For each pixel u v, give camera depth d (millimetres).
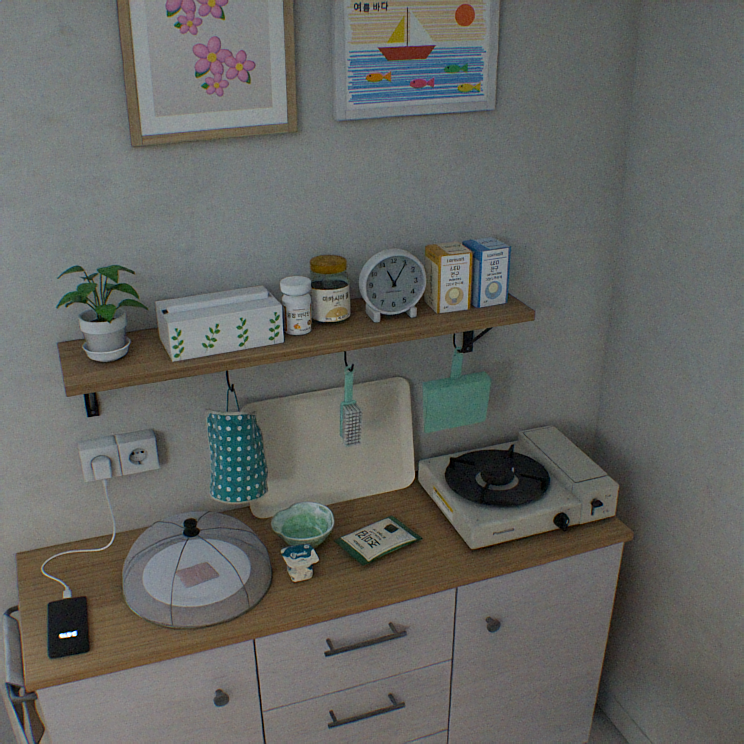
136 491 1865
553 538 1858
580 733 2146
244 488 1703
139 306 1583
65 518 1832
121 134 1550
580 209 1961
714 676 1951
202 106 1562
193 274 1709
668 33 1741
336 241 1786
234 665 1647
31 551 1824
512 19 1716
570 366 2142
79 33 1454
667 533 2041
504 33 1722
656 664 2164
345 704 1798
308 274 1795
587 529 1885
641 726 2269
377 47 1627
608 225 2006
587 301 2077
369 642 1690
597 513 1884
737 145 1626
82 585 1728
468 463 1942
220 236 1696
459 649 1848
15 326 1626
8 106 1462
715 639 1929
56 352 1676
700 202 1751
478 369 2047
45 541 1837
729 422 1782
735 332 1723
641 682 2240
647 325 1986
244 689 1682
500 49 1734
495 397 2099
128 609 1666
